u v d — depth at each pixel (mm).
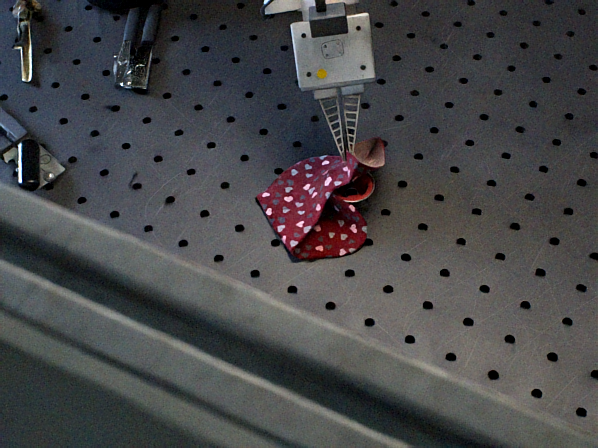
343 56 1202
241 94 1400
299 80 1211
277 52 1447
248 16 1494
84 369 211
